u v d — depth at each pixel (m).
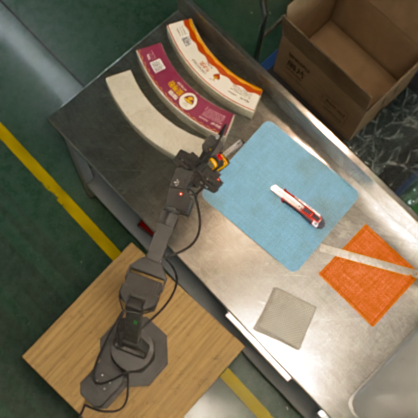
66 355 2.142
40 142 3.214
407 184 2.993
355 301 2.236
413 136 3.050
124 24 3.383
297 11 2.771
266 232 2.289
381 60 3.097
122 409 2.103
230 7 3.419
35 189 3.154
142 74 2.434
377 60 3.121
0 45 3.340
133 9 3.406
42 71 3.309
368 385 2.166
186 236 2.283
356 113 2.810
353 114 2.834
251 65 2.348
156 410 2.104
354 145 3.033
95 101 2.403
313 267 2.264
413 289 2.251
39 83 3.292
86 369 2.132
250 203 2.314
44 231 3.103
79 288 3.039
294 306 2.205
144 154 2.356
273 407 2.923
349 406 2.104
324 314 2.225
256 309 2.225
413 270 2.265
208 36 2.455
